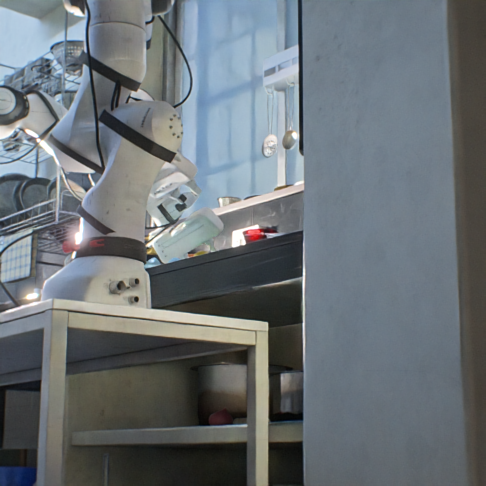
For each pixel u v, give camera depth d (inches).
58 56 131.51
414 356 45.68
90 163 68.23
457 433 43.24
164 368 100.54
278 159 115.28
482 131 46.99
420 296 45.94
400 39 49.33
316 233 51.83
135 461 96.42
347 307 49.35
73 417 92.68
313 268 51.61
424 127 47.29
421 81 47.87
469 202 45.34
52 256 144.10
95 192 66.34
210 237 99.70
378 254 48.31
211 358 104.80
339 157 51.37
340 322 49.56
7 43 166.63
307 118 53.69
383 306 47.56
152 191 94.57
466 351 43.72
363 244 49.17
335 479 48.24
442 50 47.15
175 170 89.14
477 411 43.20
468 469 42.61
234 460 104.60
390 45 49.79
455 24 47.15
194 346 70.02
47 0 152.35
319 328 50.62
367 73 50.74
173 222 99.26
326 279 50.76
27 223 141.72
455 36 47.01
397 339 46.60
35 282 146.86
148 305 65.45
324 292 50.73
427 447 44.35
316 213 52.05
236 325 63.48
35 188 138.53
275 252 72.17
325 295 50.65
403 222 47.40
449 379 43.99
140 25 69.45
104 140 67.04
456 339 44.02
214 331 62.42
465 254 44.69
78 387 93.56
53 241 144.16
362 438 47.32
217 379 95.51
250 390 64.02
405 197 47.54
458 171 45.55
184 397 101.61
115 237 65.33
